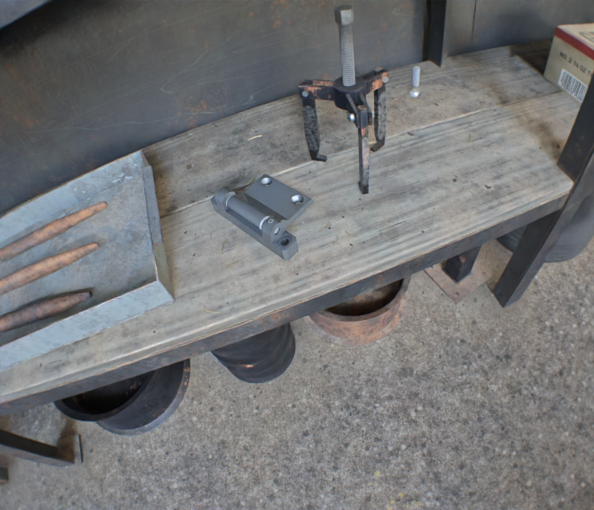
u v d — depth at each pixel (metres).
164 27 0.539
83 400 0.710
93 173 0.573
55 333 0.414
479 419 0.655
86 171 0.690
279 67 0.666
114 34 0.517
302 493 0.632
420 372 0.737
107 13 0.487
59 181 0.681
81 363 0.421
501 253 0.866
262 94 0.701
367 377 0.751
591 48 0.489
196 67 0.614
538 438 0.605
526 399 0.656
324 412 0.722
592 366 0.657
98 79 0.564
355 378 0.754
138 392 0.649
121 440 0.736
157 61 0.580
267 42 0.620
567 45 0.539
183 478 0.675
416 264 0.476
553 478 0.552
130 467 0.697
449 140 0.553
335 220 0.491
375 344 0.790
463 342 0.756
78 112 0.593
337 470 0.649
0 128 0.548
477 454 0.617
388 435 0.673
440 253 0.476
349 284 0.456
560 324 0.730
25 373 0.422
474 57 0.705
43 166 0.642
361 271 0.445
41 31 0.463
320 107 0.652
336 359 0.785
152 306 0.445
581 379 0.649
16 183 0.642
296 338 0.828
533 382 0.672
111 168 0.580
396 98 0.639
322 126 0.616
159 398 0.731
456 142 0.548
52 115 0.576
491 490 0.570
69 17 0.466
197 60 0.604
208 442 0.716
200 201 0.555
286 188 0.509
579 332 0.708
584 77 0.533
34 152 0.613
